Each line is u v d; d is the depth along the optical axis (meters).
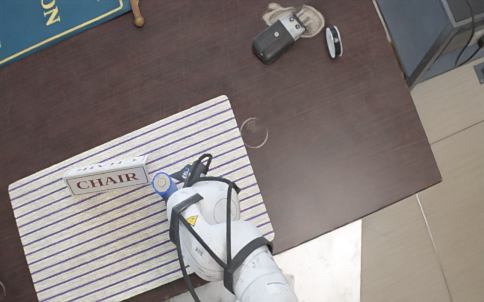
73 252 1.396
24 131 1.451
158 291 1.384
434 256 2.130
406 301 2.104
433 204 2.162
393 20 1.901
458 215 2.154
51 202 1.416
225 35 1.486
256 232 1.015
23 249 1.402
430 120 2.214
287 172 1.428
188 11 1.498
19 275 1.392
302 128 1.445
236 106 1.455
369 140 1.439
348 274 1.445
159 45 1.483
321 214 1.411
